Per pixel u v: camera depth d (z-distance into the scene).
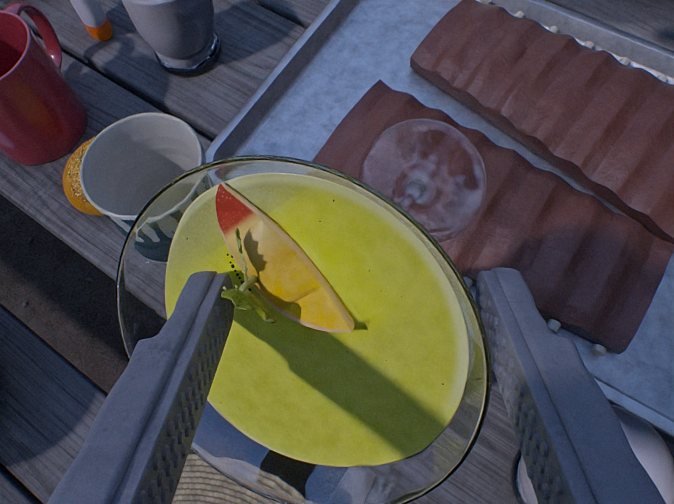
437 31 0.489
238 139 0.473
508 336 0.131
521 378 0.120
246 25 0.540
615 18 0.519
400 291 0.156
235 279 0.173
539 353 0.123
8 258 1.305
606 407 0.108
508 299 0.144
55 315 1.242
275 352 0.178
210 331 0.140
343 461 0.185
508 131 0.465
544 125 0.442
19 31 0.448
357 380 0.172
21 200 0.476
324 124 0.484
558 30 0.497
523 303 0.142
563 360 0.121
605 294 0.381
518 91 0.450
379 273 0.156
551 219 0.404
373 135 0.439
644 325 0.399
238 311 0.177
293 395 0.182
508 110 0.453
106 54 0.536
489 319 0.147
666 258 0.396
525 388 0.117
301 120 0.487
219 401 0.195
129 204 0.424
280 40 0.530
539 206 0.404
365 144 0.437
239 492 0.653
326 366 0.174
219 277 0.159
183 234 0.174
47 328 1.231
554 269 0.388
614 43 0.488
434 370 0.161
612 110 0.433
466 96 0.472
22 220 1.345
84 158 0.367
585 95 0.443
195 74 0.514
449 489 0.367
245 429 0.195
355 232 0.154
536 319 0.136
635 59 0.487
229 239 0.163
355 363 0.170
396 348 0.163
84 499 0.092
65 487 0.094
